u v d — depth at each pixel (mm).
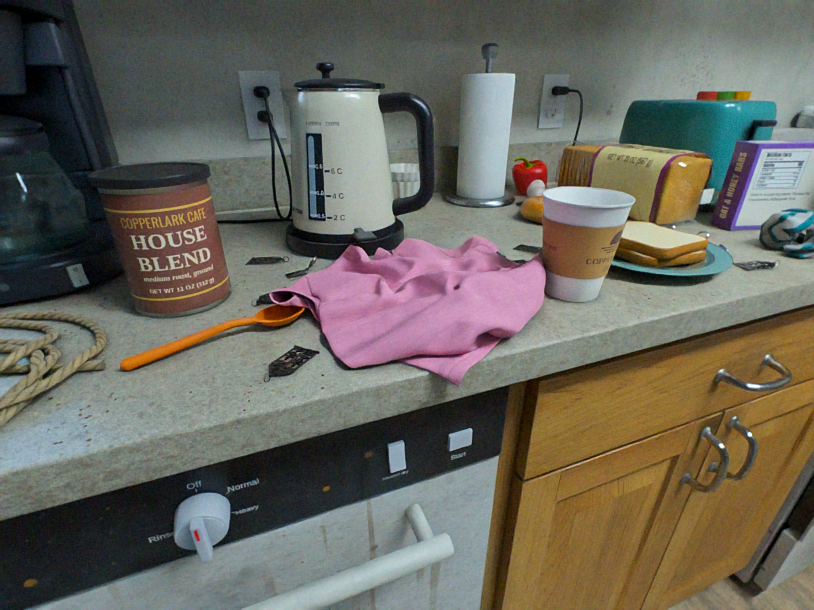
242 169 789
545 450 494
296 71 773
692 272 495
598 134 1070
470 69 885
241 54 732
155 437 284
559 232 431
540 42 916
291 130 568
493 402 429
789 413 728
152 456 288
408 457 417
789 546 931
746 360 580
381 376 343
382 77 830
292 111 552
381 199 589
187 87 724
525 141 1003
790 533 932
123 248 404
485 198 852
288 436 323
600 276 447
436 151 911
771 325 565
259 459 352
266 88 732
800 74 1239
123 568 348
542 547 591
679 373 531
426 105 555
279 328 413
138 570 354
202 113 747
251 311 446
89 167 571
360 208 572
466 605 593
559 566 641
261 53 742
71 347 384
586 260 432
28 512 273
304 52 765
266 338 397
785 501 921
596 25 946
